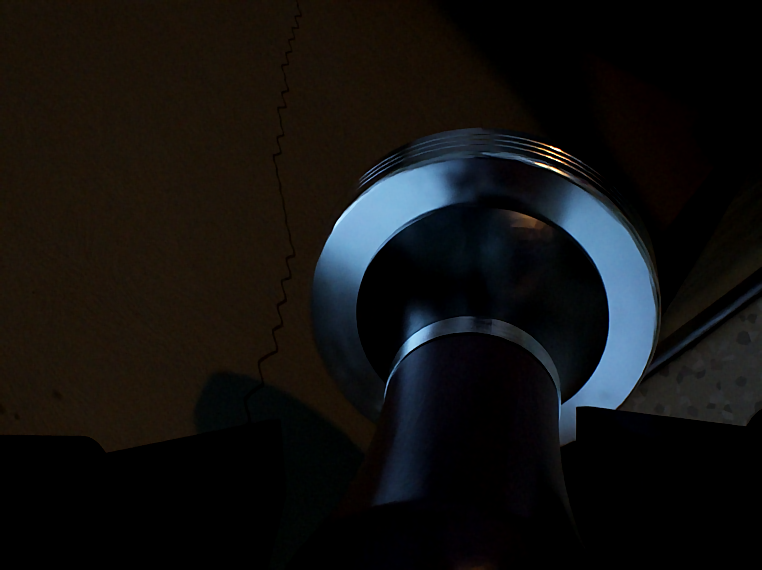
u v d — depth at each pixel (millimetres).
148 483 111
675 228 707
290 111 416
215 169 355
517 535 136
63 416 247
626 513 136
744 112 1058
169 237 316
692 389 257
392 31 546
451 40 604
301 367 325
